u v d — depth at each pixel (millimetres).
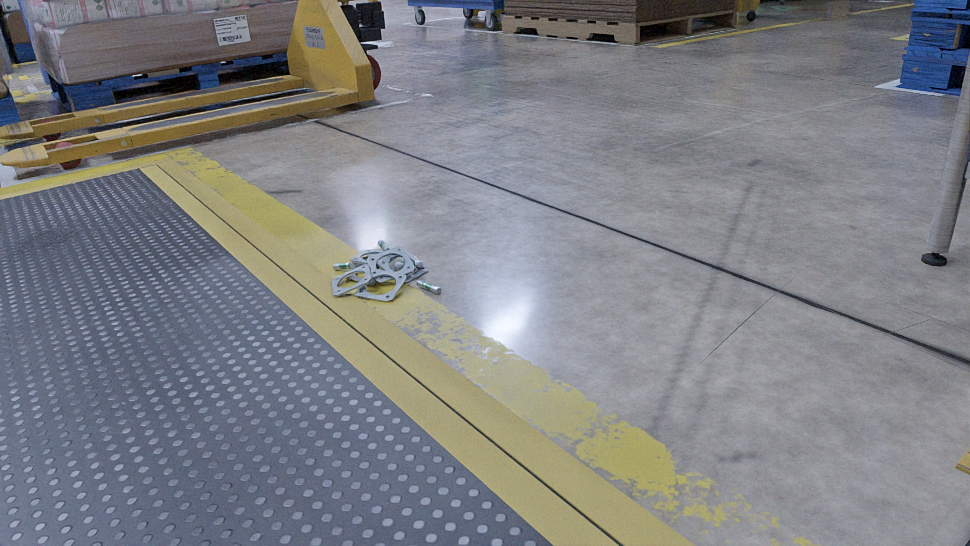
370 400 915
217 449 837
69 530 721
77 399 948
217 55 3116
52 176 2050
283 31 3259
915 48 2487
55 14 2693
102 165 2128
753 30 4294
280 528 714
